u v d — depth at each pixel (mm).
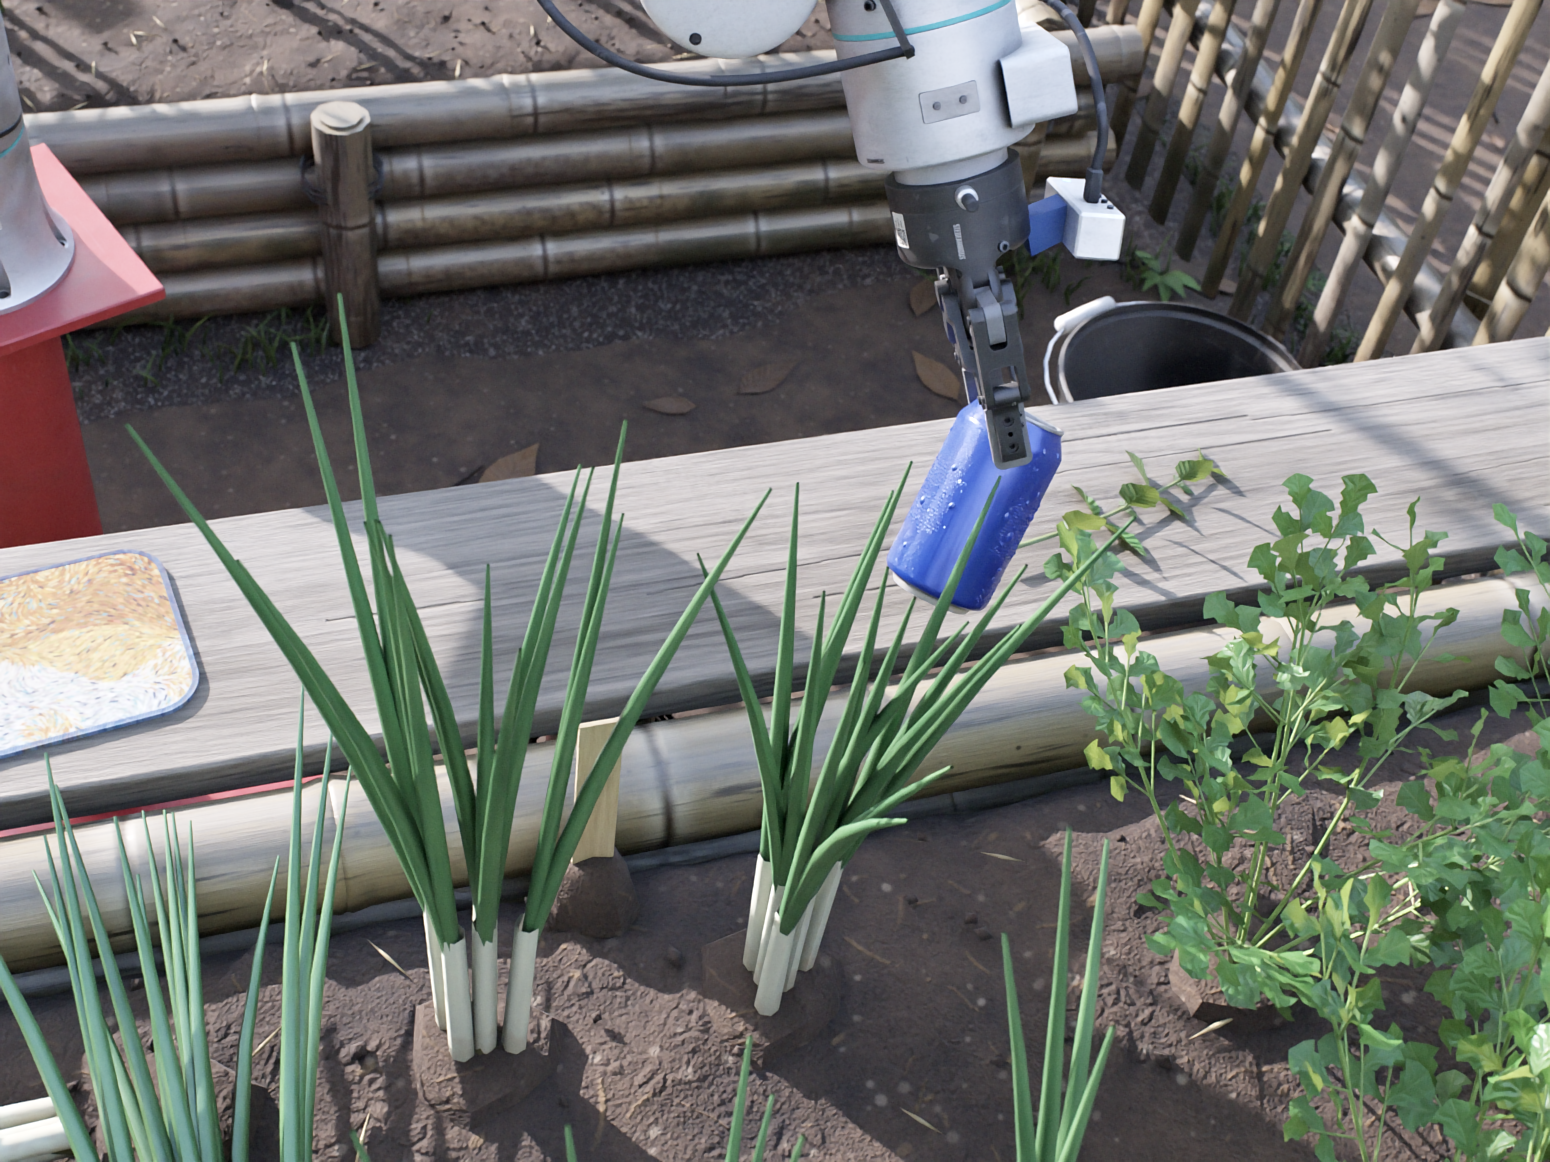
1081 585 987
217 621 1153
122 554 1177
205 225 2387
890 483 1292
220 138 2282
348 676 1135
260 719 1107
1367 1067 864
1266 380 1405
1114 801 1186
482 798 843
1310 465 1346
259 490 2300
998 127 993
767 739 881
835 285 2680
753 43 972
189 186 2324
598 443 2413
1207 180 2642
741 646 1181
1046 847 1146
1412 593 949
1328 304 2409
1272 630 1238
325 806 974
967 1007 1066
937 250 1030
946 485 1095
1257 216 2891
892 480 1294
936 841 1157
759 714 865
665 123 2490
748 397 2499
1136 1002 1081
